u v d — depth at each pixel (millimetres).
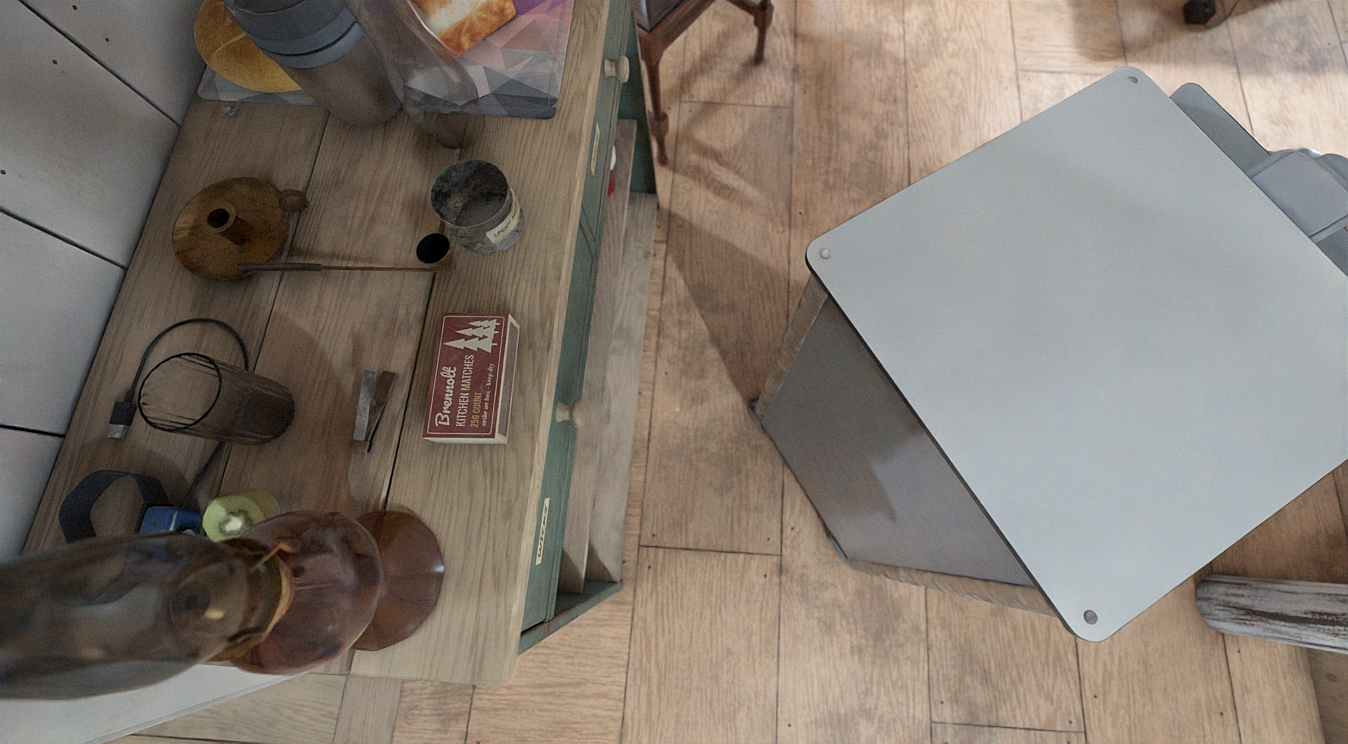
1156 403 553
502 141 663
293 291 610
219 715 1251
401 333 598
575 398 753
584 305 771
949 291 585
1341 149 1658
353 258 621
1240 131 678
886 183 1623
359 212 637
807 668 1280
